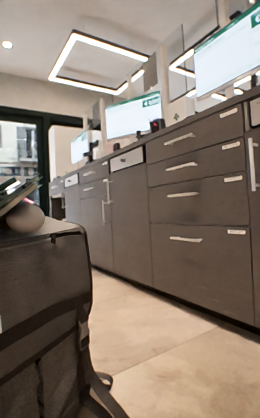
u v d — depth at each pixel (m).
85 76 4.465
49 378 0.512
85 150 2.834
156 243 1.349
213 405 0.623
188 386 0.698
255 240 0.865
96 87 4.520
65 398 0.540
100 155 2.469
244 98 0.875
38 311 0.481
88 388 0.661
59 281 0.543
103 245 1.913
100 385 0.596
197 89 1.433
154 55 2.144
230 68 1.241
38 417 0.478
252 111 0.852
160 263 1.326
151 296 1.448
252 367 0.760
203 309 1.182
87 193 2.142
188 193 1.073
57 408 0.522
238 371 0.747
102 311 1.269
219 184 0.986
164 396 0.665
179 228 1.192
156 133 1.308
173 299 1.365
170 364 0.804
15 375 0.429
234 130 0.918
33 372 0.476
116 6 2.919
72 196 2.474
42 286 0.496
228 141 0.942
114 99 5.335
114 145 1.778
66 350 0.569
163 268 1.306
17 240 0.471
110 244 1.813
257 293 0.864
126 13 3.037
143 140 1.410
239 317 0.928
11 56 3.742
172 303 1.323
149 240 1.403
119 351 0.897
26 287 0.462
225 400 0.637
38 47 3.579
